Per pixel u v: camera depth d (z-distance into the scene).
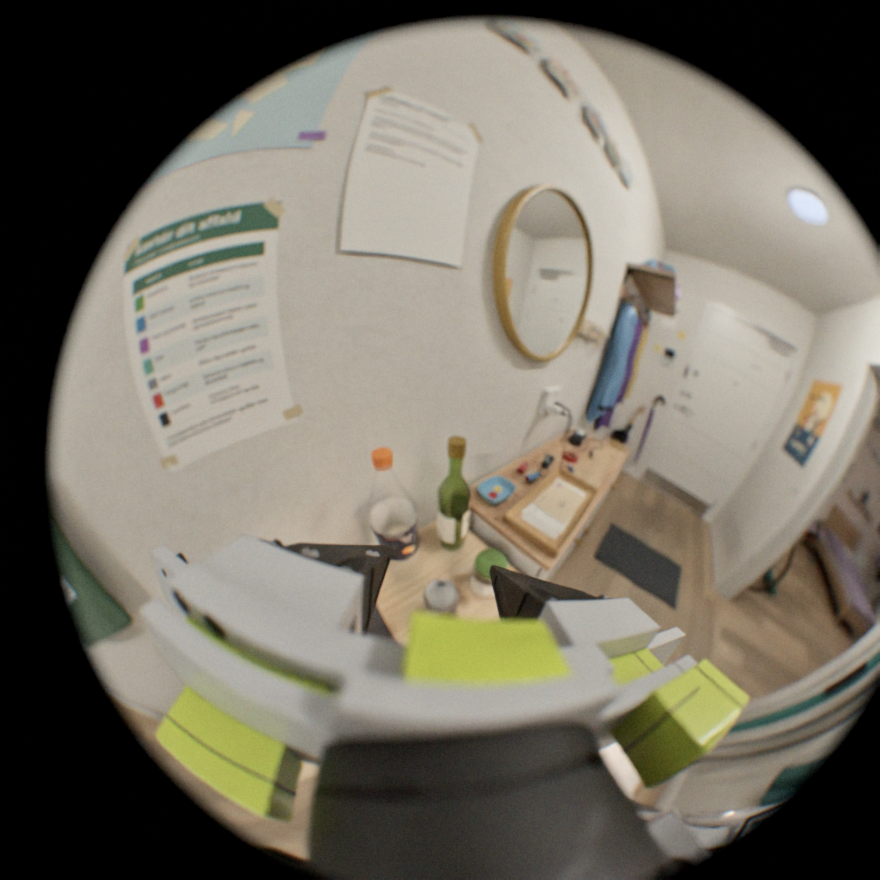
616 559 1.494
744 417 1.409
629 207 0.544
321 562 0.054
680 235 0.951
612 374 1.054
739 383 1.351
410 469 0.486
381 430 0.384
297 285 0.170
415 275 0.276
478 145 0.164
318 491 0.333
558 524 0.582
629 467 2.526
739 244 0.594
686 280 1.318
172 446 0.116
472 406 0.539
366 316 0.262
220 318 0.117
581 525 0.603
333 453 0.329
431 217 0.225
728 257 0.821
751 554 0.987
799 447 0.781
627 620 0.061
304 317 0.200
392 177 0.148
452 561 0.528
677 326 1.594
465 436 0.576
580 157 0.267
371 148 0.099
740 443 1.507
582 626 0.056
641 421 2.243
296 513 0.312
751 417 1.353
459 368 0.449
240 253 0.094
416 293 0.295
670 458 2.130
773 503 0.958
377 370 0.322
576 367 0.889
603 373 1.114
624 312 0.901
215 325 0.116
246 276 0.116
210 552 0.190
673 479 2.168
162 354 0.071
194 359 0.111
